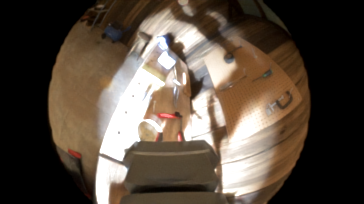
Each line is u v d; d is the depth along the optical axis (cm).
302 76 20.1
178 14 142.1
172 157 9.1
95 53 118.2
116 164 31.3
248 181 32.4
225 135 60.1
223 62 94.8
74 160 37.4
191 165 7.9
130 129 45.1
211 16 139.3
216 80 90.0
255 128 45.0
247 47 76.5
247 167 38.3
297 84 26.9
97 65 117.9
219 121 69.1
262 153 36.0
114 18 128.3
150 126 54.6
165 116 64.9
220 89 78.4
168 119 69.8
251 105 53.5
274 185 15.7
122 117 44.5
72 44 67.4
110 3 87.1
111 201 17.4
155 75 81.2
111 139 35.3
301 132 16.1
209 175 6.6
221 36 131.5
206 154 9.9
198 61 142.0
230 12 120.0
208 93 93.0
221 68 92.7
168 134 63.2
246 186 31.1
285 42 36.1
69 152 36.9
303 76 18.5
